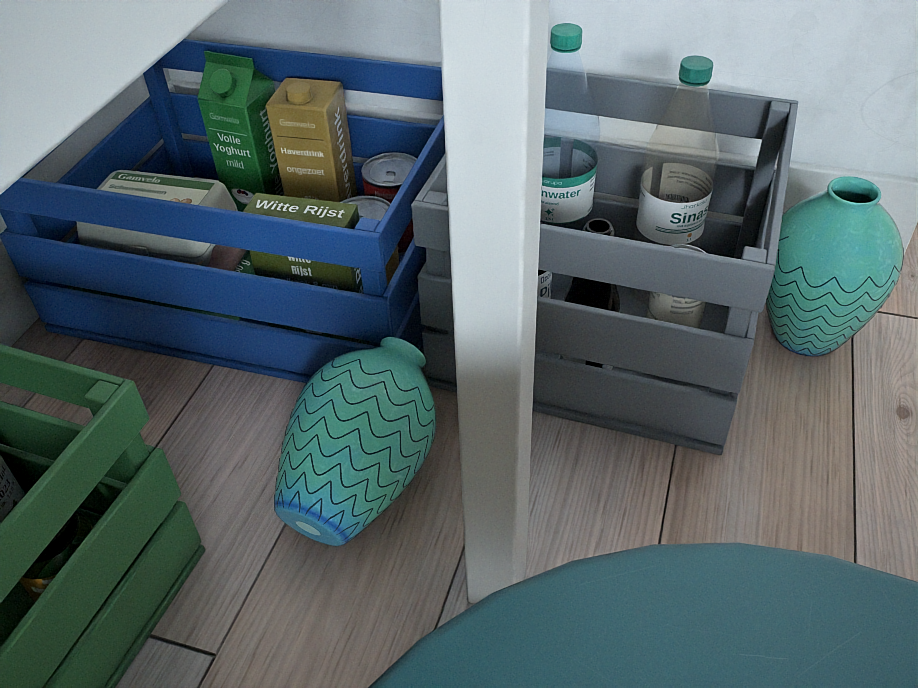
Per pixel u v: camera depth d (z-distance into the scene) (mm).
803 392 967
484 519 693
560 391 921
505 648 286
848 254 878
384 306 874
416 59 1140
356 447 781
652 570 305
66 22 137
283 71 1115
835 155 1059
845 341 977
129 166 1163
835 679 275
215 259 1028
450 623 294
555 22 1050
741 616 292
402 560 829
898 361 997
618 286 1090
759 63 1011
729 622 290
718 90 953
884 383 973
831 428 929
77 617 674
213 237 876
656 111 988
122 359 1036
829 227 885
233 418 964
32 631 628
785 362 1001
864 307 908
